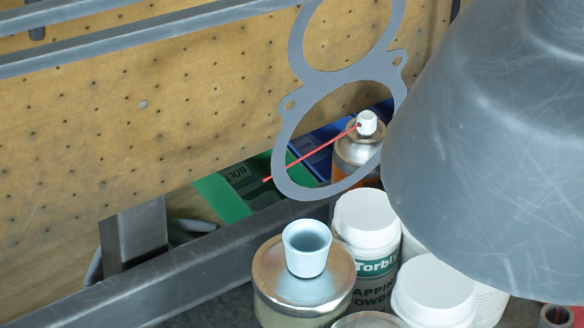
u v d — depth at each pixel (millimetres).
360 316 1039
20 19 574
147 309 1145
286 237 1026
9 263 2101
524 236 601
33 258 2110
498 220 604
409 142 642
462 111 604
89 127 1020
